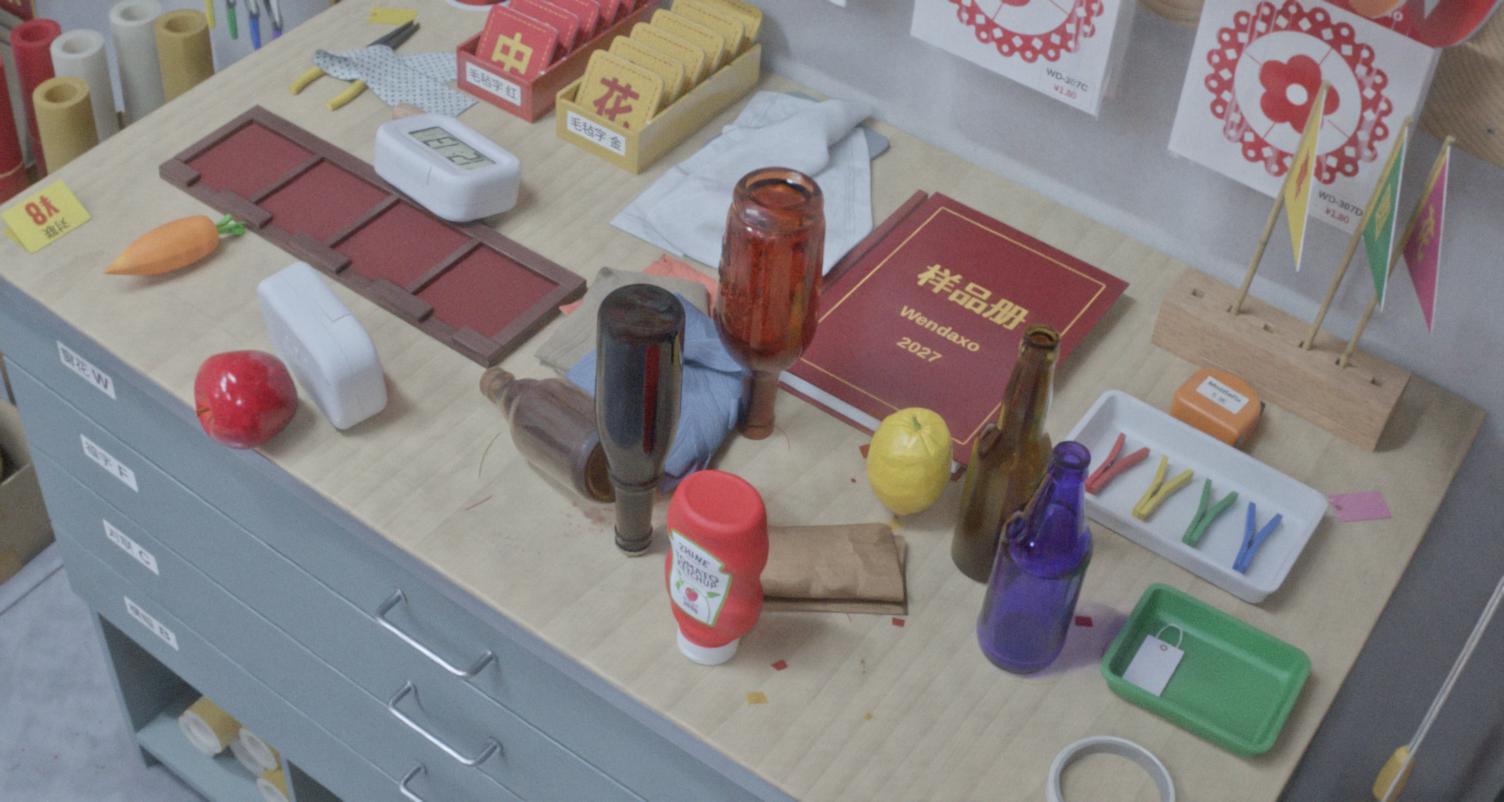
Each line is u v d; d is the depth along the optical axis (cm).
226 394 134.2
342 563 144.9
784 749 122.7
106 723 220.7
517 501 137.9
